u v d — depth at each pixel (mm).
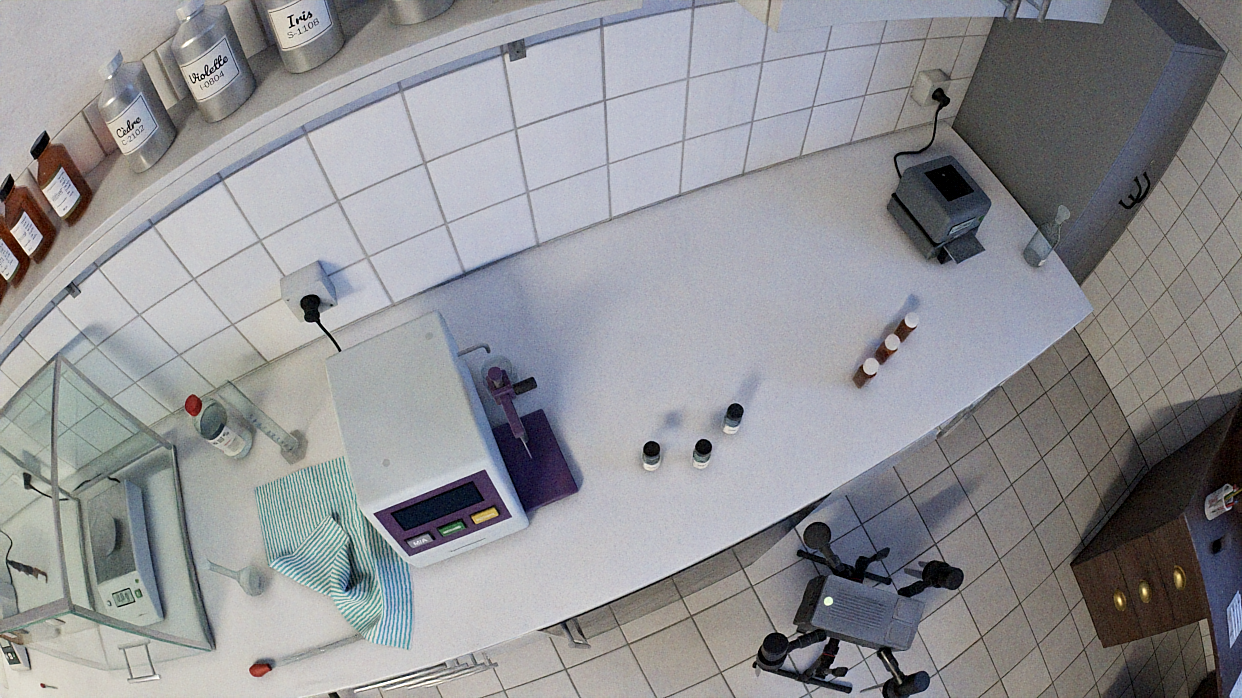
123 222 440
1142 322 1719
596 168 1068
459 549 869
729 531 920
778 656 1251
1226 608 820
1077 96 966
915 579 1702
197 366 937
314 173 778
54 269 397
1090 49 855
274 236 826
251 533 886
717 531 920
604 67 879
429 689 1536
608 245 1171
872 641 1273
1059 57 959
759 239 1181
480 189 981
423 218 972
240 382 1027
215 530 880
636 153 1077
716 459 976
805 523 1806
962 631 1601
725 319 1096
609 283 1131
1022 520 1769
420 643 822
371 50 528
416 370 824
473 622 845
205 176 478
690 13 846
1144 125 862
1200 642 1345
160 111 451
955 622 1619
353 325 1089
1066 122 1038
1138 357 1786
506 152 940
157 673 707
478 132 878
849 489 1586
